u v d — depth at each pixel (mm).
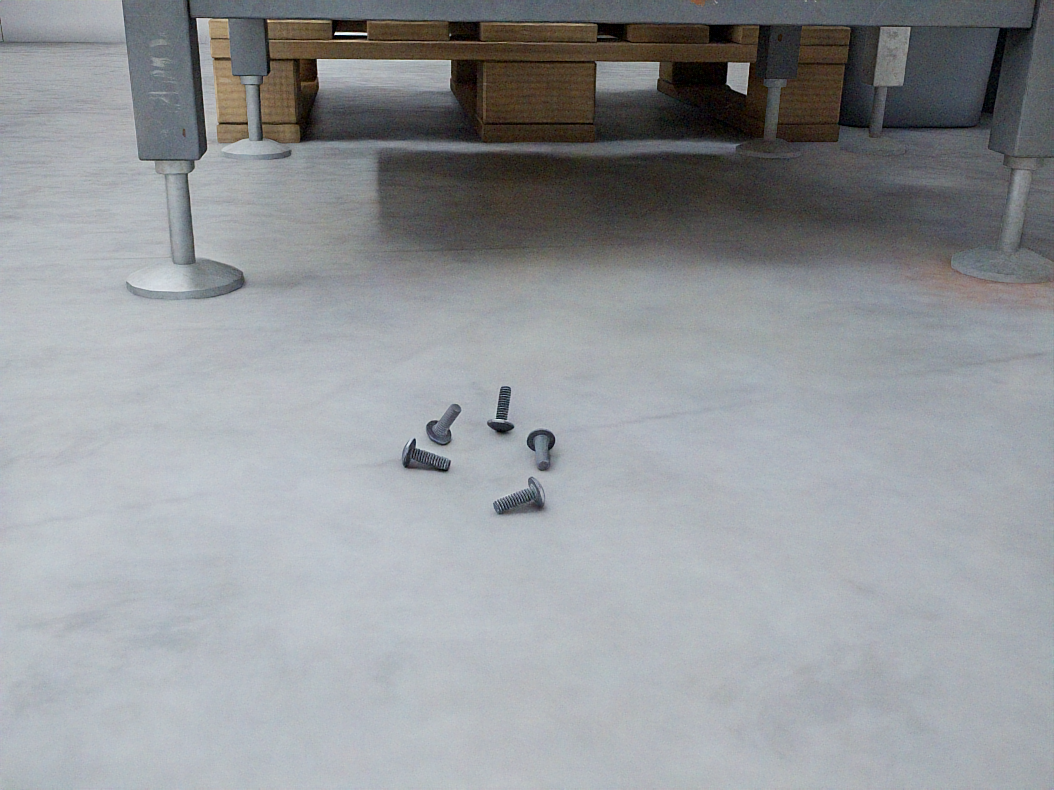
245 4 723
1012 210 856
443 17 742
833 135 1486
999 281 847
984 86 1624
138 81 727
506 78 1405
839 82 1463
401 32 1370
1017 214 856
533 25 1387
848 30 1439
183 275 772
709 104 1731
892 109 1611
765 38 1336
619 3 754
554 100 1423
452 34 1901
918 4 780
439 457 516
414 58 1381
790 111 1469
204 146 771
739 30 1429
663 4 758
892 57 1373
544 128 1433
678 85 1912
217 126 1379
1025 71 808
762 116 1488
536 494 480
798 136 1480
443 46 1380
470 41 1389
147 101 732
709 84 1934
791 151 1364
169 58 725
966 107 1625
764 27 1338
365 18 736
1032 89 808
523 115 1424
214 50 1347
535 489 480
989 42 1593
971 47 1590
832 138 1487
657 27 1408
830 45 1444
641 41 1412
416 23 1369
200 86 761
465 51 1386
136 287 768
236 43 1250
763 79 1480
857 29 1572
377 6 734
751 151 1366
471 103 1666
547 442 533
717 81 1940
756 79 1507
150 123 738
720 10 764
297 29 1352
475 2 742
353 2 732
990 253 865
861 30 1569
